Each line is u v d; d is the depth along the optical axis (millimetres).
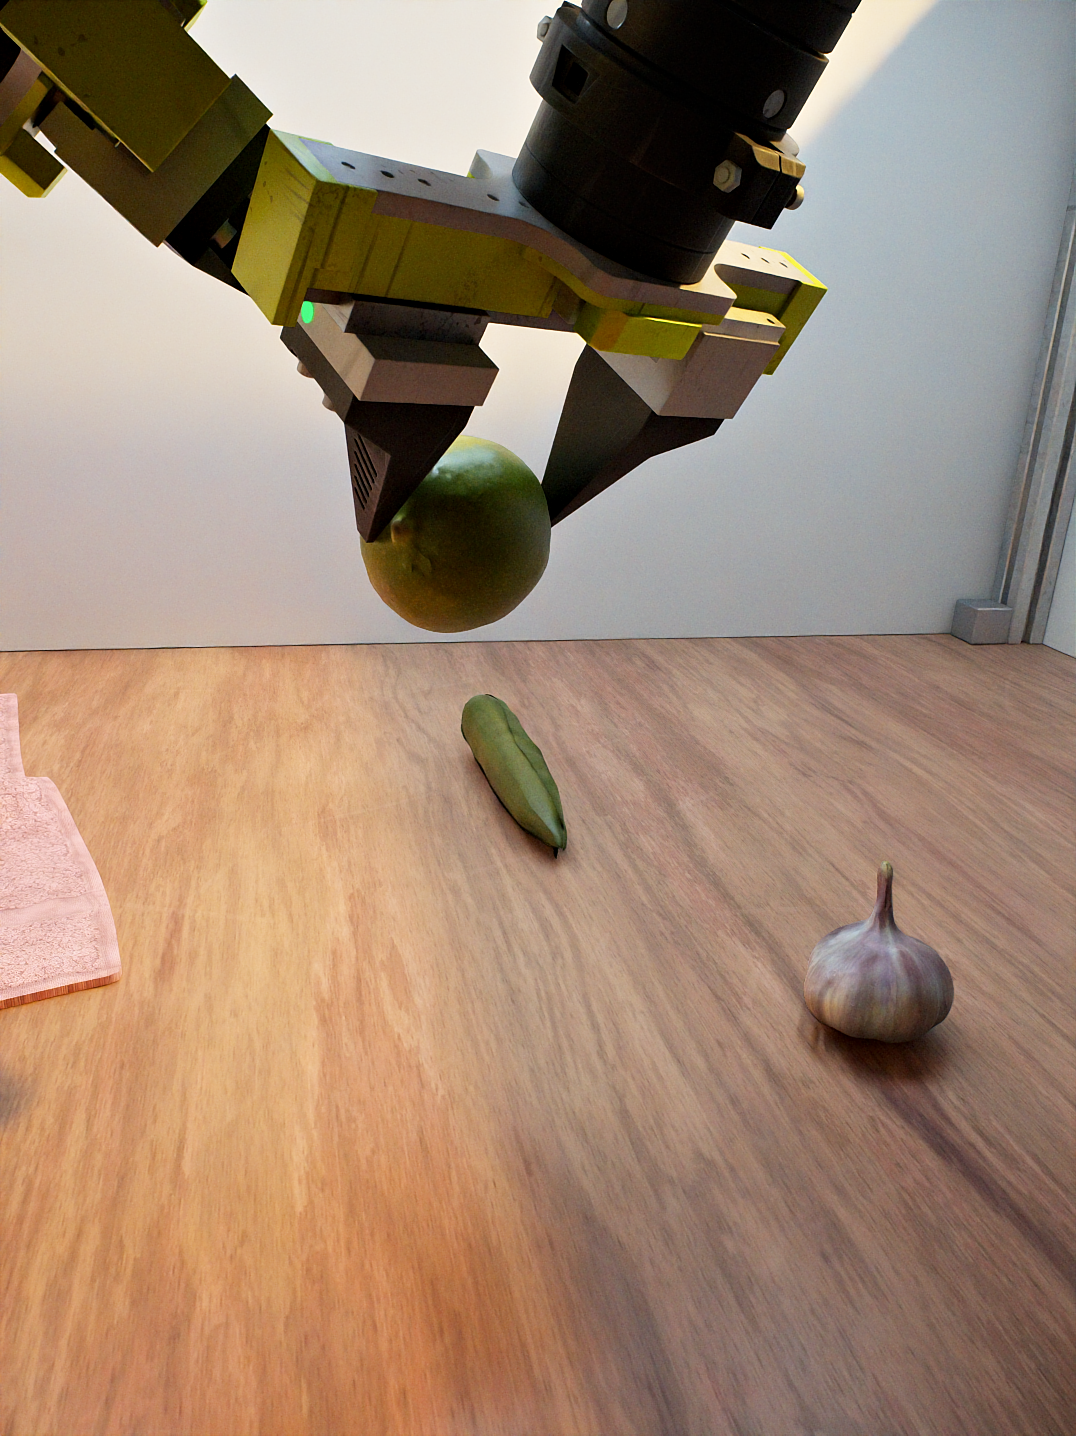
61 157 220
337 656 853
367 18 726
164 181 229
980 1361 282
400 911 489
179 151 228
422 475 283
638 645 927
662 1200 332
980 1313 297
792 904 513
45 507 792
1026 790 662
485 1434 257
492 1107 369
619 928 485
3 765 610
